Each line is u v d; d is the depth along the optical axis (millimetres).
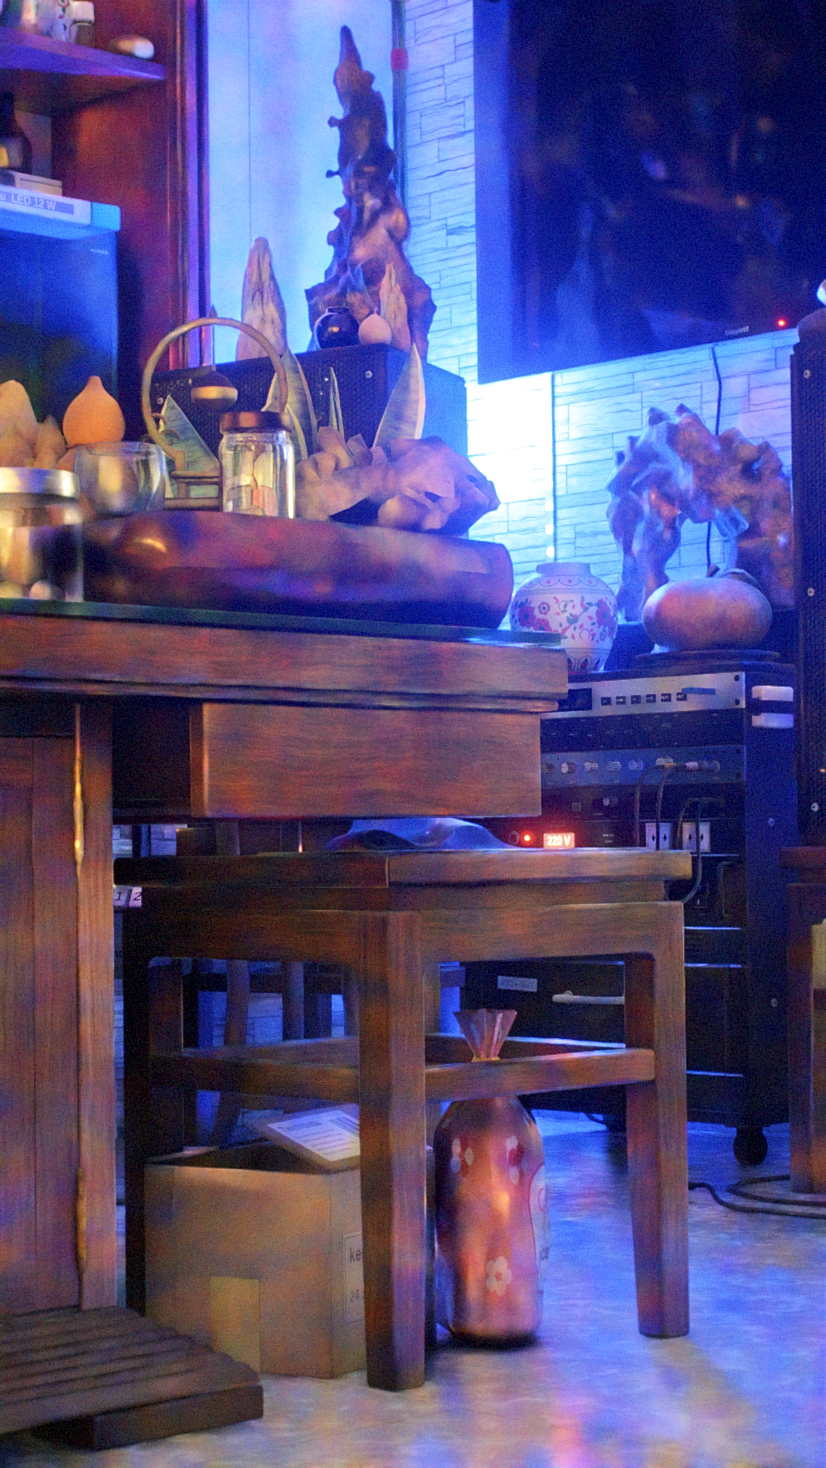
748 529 3629
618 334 3807
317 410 3589
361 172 3791
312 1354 2068
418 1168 2029
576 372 3982
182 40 3925
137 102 3960
